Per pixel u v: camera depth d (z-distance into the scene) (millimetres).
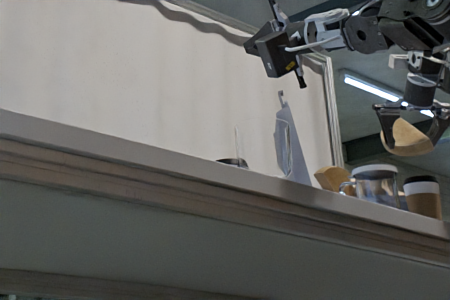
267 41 1364
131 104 2127
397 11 1237
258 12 4109
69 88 1993
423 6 1199
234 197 1152
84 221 1313
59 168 980
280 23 1458
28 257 1562
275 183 1206
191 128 2245
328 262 1665
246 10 4175
